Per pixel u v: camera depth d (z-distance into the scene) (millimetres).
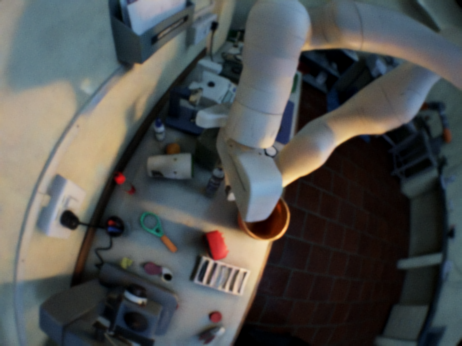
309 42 188
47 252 253
